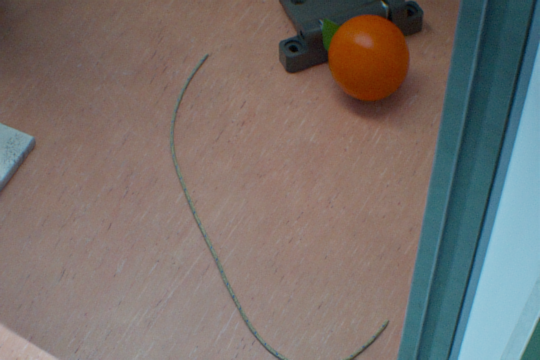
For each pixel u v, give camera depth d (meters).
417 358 0.749
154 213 1.168
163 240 1.154
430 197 0.610
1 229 1.163
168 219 1.165
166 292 1.128
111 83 1.244
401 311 1.115
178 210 1.169
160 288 1.130
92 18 1.287
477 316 0.711
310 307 1.118
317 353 1.097
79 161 1.198
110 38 1.272
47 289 1.131
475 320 0.709
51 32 1.279
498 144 0.554
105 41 1.271
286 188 1.179
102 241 1.155
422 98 1.229
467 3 0.493
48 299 1.127
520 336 1.861
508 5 0.483
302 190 1.178
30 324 1.115
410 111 1.221
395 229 1.156
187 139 1.208
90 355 1.099
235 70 1.249
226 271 1.137
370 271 1.135
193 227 1.160
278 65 1.251
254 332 1.103
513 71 0.512
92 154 1.202
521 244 0.797
